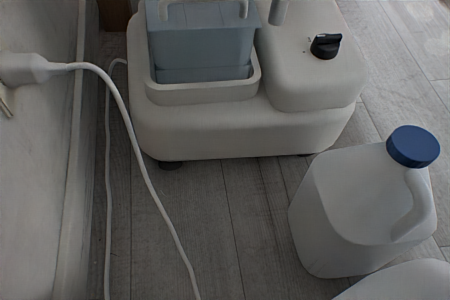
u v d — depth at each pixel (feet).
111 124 2.471
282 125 1.925
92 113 2.362
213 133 1.904
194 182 2.266
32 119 1.476
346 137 2.558
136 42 2.128
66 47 2.107
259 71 1.886
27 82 1.237
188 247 2.033
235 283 1.945
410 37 3.215
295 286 1.962
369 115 2.688
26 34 1.531
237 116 1.883
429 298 1.218
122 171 2.273
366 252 1.624
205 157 2.097
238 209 2.184
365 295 1.388
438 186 2.387
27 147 1.399
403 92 2.842
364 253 1.635
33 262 1.373
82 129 2.056
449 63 3.053
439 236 2.194
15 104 1.289
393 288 1.330
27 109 1.438
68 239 1.657
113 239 2.031
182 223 2.109
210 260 2.002
